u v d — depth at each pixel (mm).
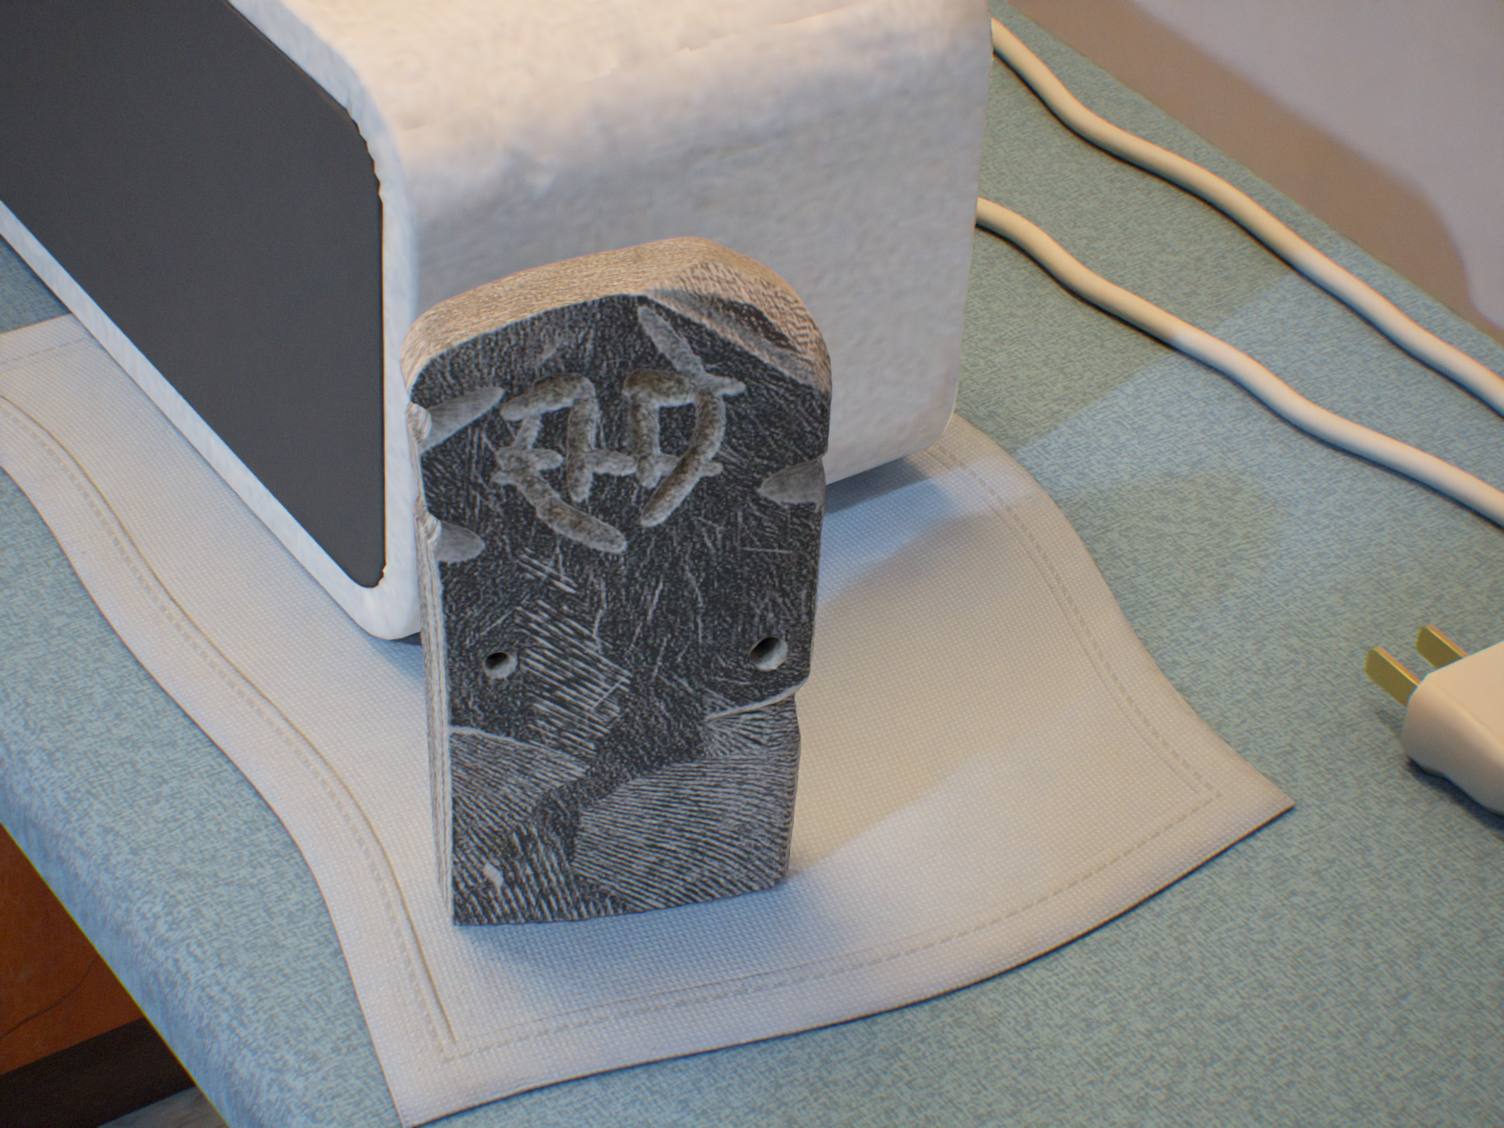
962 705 637
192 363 672
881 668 644
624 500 537
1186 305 750
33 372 705
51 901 1575
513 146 581
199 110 632
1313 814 620
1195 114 913
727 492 540
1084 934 593
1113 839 610
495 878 578
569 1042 564
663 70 595
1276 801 621
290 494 651
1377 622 666
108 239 690
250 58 607
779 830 587
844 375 653
